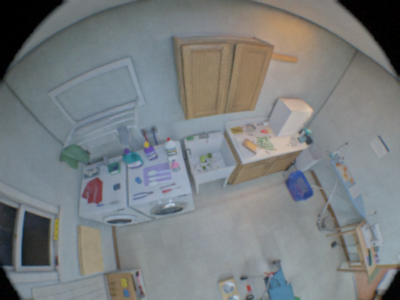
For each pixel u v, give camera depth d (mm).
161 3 521
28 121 709
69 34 447
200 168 2006
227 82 987
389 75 550
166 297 1598
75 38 497
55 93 741
